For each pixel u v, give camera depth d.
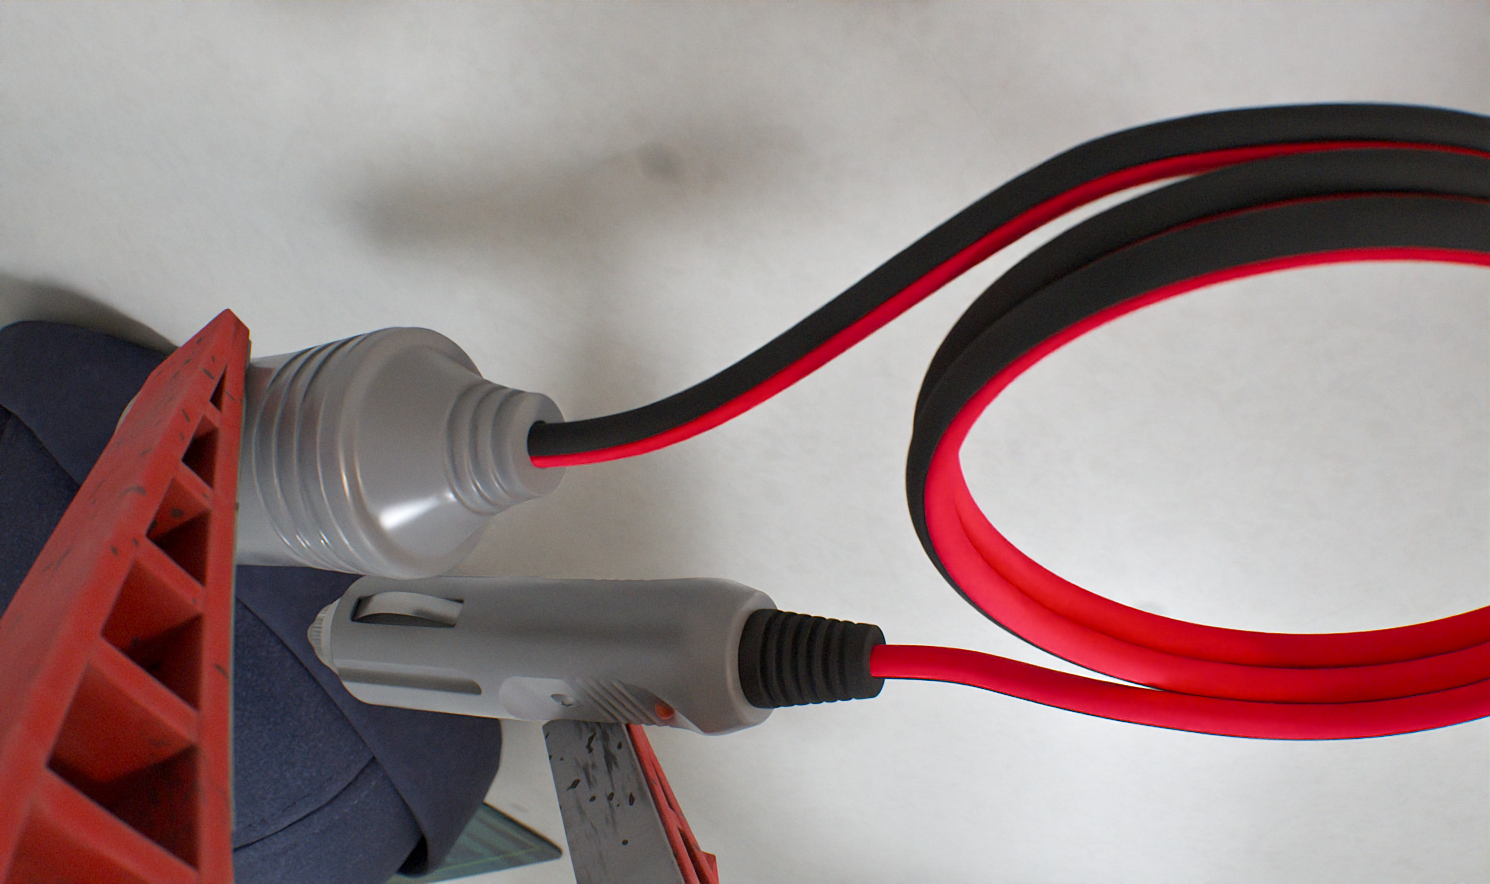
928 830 0.314
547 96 0.173
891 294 0.087
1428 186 0.062
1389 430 0.162
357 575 0.279
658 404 0.102
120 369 0.254
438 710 0.163
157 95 0.200
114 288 0.255
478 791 0.338
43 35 0.197
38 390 0.250
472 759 0.324
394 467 0.106
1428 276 0.141
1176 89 0.137
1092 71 0.140
